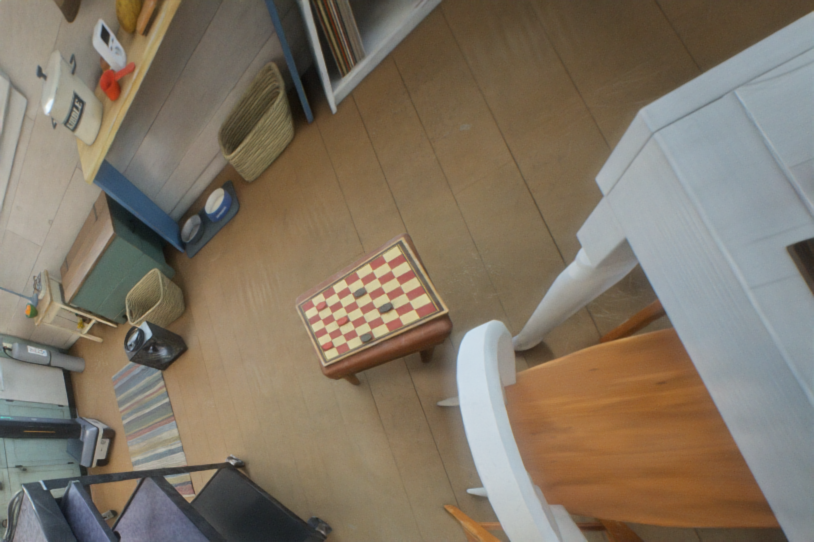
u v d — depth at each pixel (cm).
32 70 102.7
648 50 61.9
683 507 39.5
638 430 41.6
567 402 46.0
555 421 47.0
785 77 20.3
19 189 141.5
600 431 43.9
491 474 22.2
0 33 93.6
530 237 75.3
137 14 86.2
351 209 104.8
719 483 37.6
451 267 86.6
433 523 93.8
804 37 19.8
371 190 100.0
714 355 25.5
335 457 114.8
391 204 96.1
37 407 263.4
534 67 73.0
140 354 163.2
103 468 264.6
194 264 163.7
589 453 44.8
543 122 72.5
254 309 137.2
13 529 76.5
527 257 75.9
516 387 49.8
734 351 24.0
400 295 66.0
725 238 22.2
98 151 111.0
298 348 122.8
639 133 25.1
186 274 168.9
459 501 88.8
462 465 87.8
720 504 37.7
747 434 25.2
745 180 21.5
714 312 24.4
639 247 28.7
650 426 40.9
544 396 47.6
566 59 69.5
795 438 22.1
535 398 48.4
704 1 57.4
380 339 69.4
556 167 71.6
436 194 87.9
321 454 118.7
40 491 66.1
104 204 143.8
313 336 81.0
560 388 46.4
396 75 92.9
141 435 214.1
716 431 37.5
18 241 169.7
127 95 96.1
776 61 20.5
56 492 255.1
